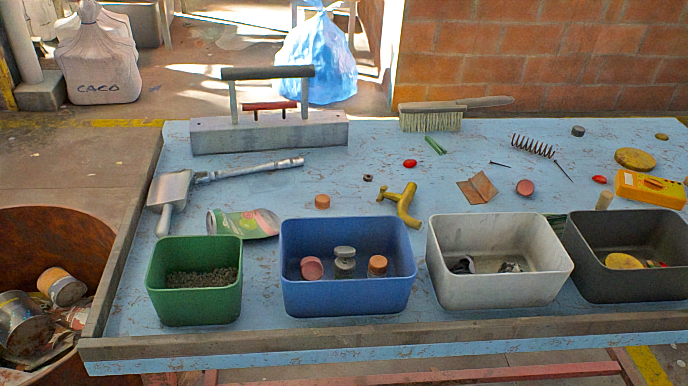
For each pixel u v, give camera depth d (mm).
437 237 885
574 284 872
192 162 1094
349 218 843
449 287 772
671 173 1152
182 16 3930
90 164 2386
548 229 850
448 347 770
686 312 789
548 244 848
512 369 1444
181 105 2859
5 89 2632
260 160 1112
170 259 806
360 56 3506
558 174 1127
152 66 3226
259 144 1125
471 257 850
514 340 777
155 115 2761
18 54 2614
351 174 1089
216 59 3354
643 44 2808
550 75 2869
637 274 788
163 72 3168
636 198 1062
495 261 900
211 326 768
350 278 815
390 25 2870
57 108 2737
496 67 2807
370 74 3292
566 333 778
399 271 847
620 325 779
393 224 857
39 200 2169
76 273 1411
